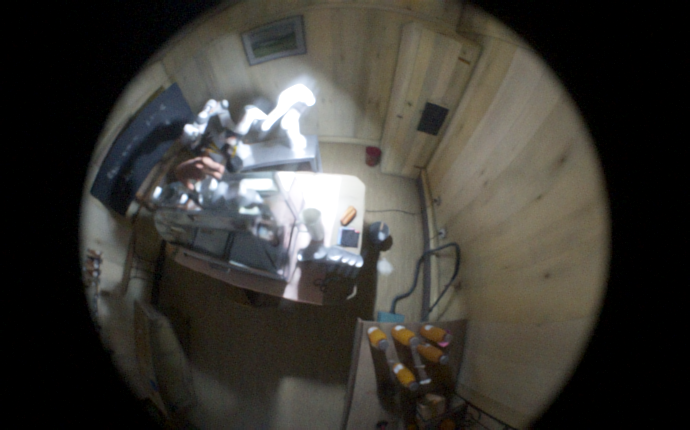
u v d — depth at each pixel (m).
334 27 0.710
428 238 1.778
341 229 1.140
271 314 1.570
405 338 0.670
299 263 1.068
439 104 1.070
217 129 2.057
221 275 1.013
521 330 0.392
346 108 1.887
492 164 0.756
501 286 0.647
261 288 0.997
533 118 0.277
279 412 1.071
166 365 0.697
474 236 0.996
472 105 0.802
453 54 0.521
